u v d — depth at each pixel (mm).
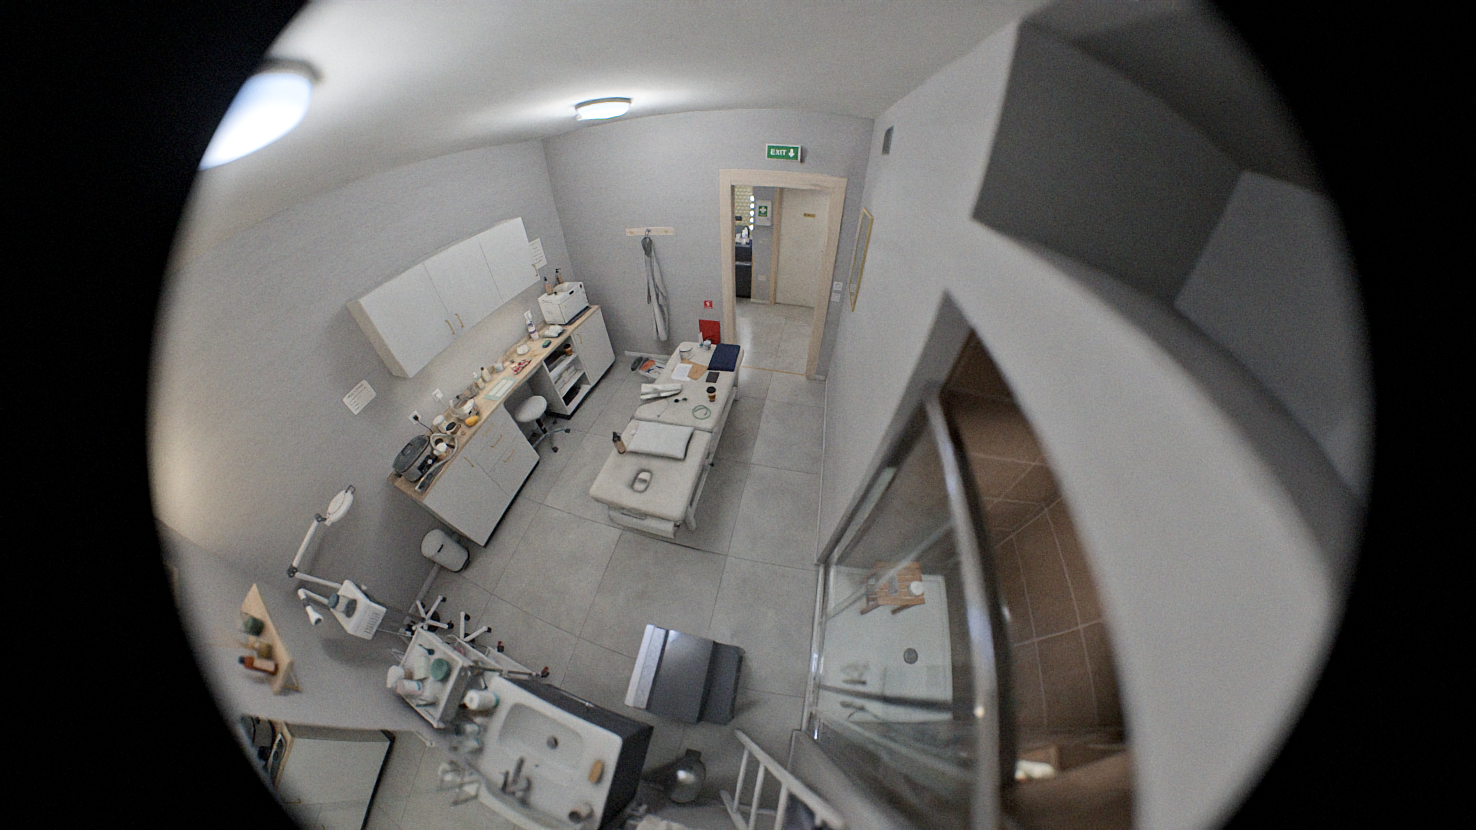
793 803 738
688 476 2025
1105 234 468
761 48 657
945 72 579
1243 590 65
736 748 1346
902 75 741
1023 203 502
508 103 795
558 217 2701
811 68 830
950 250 669
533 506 2404
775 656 1764
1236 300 286
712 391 2437
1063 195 454
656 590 2036
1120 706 495
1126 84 229
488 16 230
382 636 1128
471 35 263
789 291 5015
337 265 868
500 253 1899
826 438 2903
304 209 563
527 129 1455
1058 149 392
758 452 2971
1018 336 408
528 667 1514
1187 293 432
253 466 511
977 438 1045
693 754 1278
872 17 394
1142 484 179
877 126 1670
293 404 748
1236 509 86
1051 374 330
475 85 505
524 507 2385
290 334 681
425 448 1538
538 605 1833
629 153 2211
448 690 806
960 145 569
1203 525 111
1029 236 548
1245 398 155
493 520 2100
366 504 1245
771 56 729
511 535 2185
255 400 522
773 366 3930
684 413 2423
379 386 1323
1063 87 300
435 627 1475
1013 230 552
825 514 2190
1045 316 344
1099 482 233
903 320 1036
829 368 3581
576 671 1566
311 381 848
